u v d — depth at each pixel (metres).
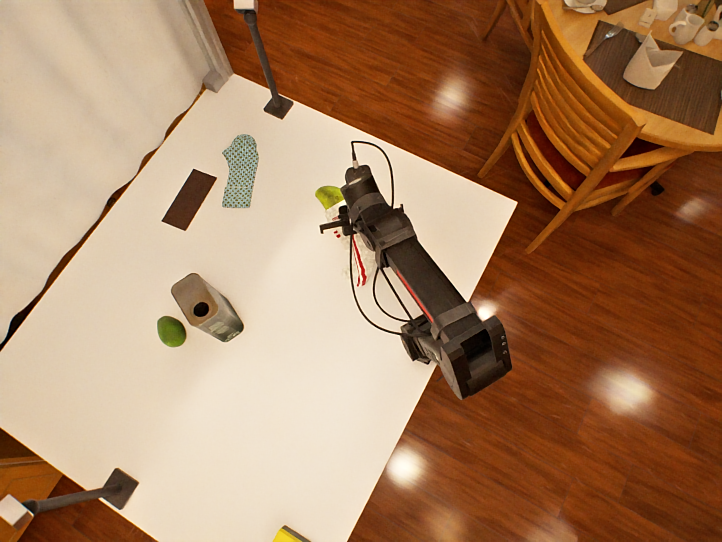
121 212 1.144
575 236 2.059
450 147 2.223
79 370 1.020
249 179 1.159
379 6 2.525
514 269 2.017
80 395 1.003
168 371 1.015
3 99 0.819
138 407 0.991
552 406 1.829
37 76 0.841
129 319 1.055
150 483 0.942
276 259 1.093
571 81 1.285
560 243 2.050
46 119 0.907
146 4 0.972
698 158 2.170
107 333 1.046
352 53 2.424
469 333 0.600
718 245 2.027
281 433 0.967
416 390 0.988
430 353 0.786
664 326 1.918
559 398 1.838
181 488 0.937
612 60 1.481
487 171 2.121
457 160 2.199
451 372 0.620
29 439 0.975
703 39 1.466
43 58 0.842
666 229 2.058
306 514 0.916
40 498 1.635
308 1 2.551
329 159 1.176
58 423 0.985
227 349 1.027
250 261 1.093
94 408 0.993
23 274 1.020
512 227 2.081
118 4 0.919
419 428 1.817
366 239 0.746
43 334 1.049
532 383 1.860
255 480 0.939
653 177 1.630
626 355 1.885
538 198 2.124
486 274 2.013
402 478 1.760
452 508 1.722
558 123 1.502
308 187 1.152
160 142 1.199
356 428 0.966
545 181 2.098
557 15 1.548
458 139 2.236
